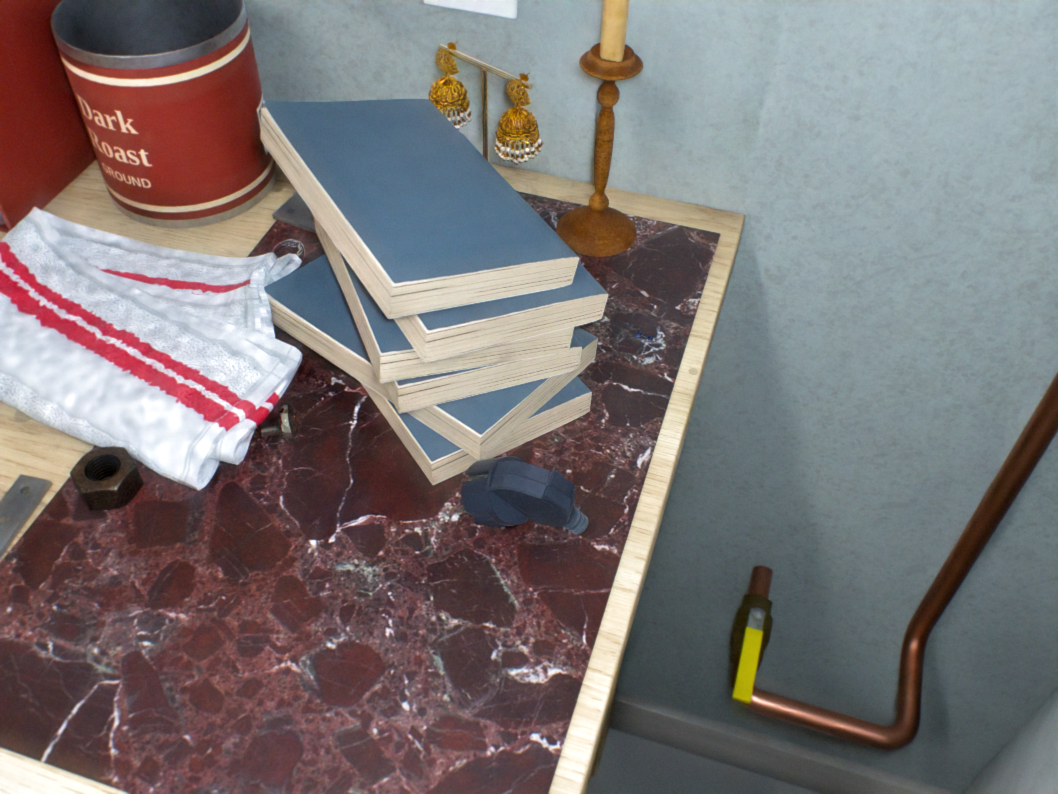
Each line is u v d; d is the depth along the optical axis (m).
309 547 0.545
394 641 0.508
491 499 0.526
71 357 0.595
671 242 0.730
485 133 0.682
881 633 1.086
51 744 0.468
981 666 1.072
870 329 0.801
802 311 0.809
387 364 0.519
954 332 0.778
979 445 0.852
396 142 0.578
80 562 0.536
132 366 0.590
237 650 0.503
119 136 0.677
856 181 0.712
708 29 0.667
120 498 0.553
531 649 0.506
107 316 0.620
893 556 0.989
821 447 0.912
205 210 0.724
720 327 0.848
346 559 0.540
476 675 0.496
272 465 0.583
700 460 0.976
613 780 1.371
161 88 0.649
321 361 0.641
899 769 1.281
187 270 0.670
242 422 0.566
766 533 1.025
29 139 0.713
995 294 0.743
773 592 1.093
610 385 0.632
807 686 1.208
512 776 0.462
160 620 0.513
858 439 0.891
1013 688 1.082
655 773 1.379
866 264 0.759
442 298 0.498
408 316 0.511
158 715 0.479
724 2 0.650
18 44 0.682
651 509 0.568
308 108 0.584
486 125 0.678
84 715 0.478
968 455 0.864
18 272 0.636
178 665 0.496
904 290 0.765
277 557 0.540
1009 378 0.793
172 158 0.687
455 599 0.525
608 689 0.494
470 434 0.549
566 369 0.579
